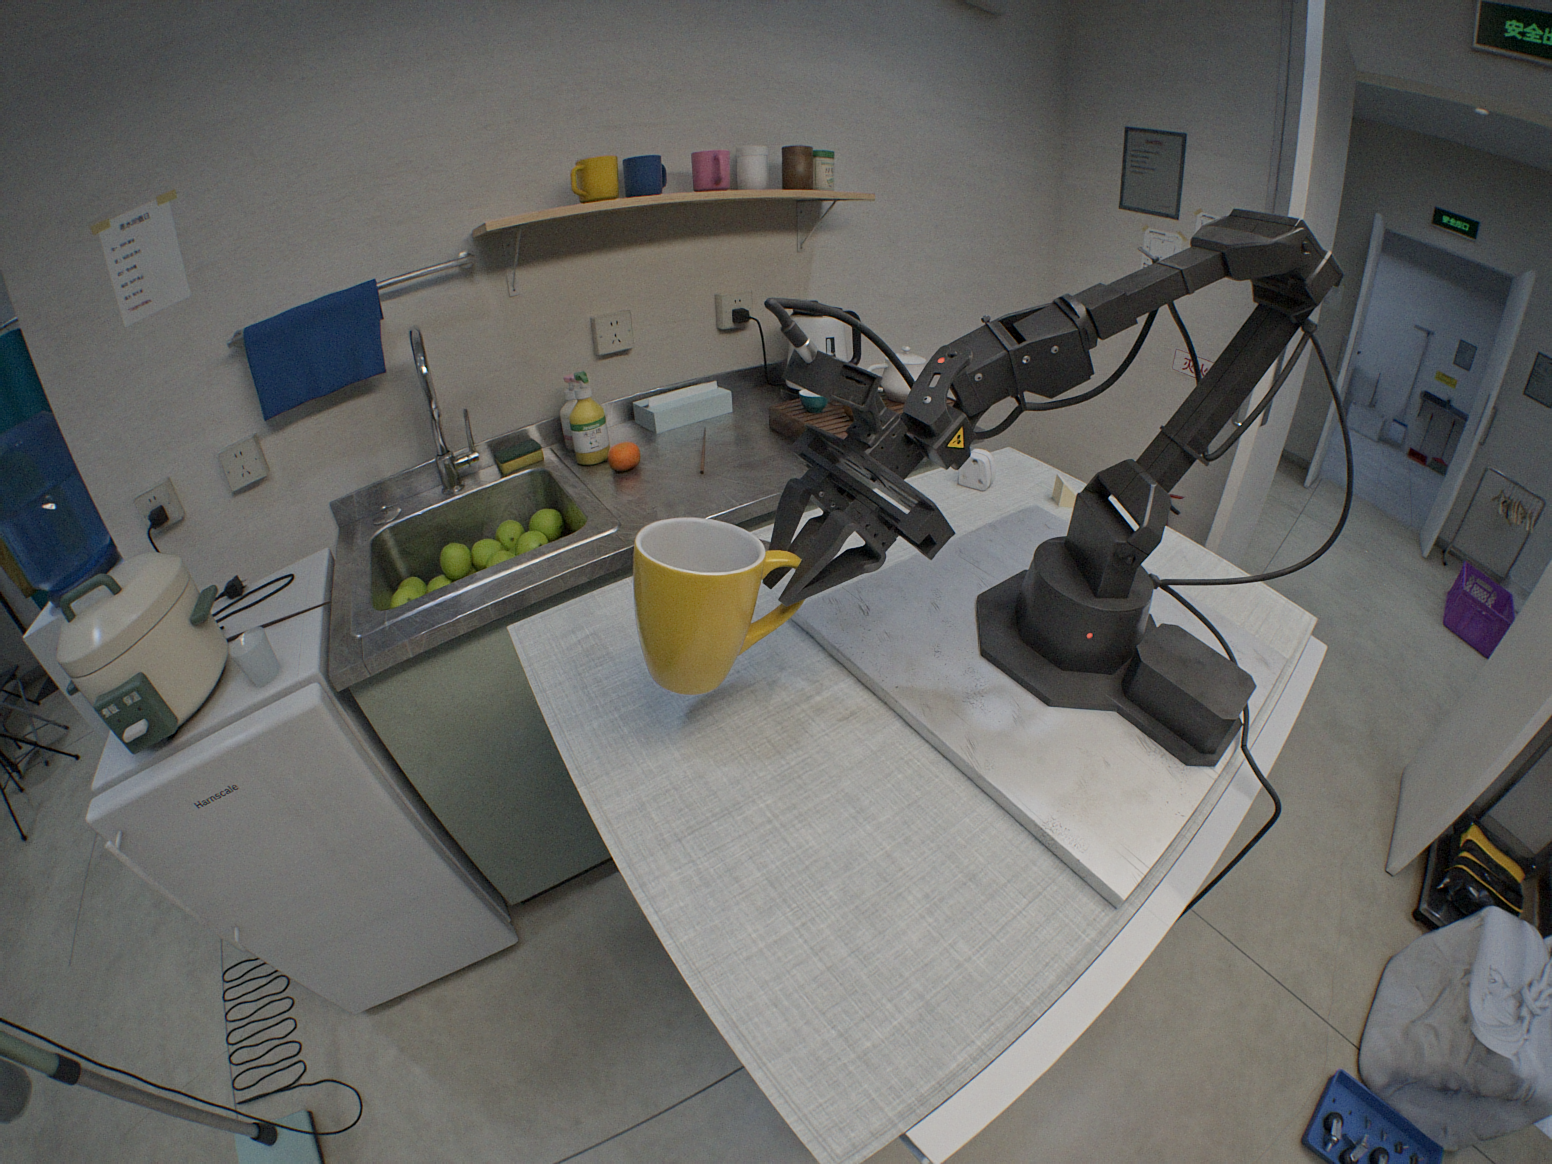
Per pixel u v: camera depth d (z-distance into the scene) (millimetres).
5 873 774
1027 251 1774
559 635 599
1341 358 2891
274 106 476
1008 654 534
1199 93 1093
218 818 545
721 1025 305
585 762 470
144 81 290
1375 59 609
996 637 553
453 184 781
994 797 434
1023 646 542
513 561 833
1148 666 452
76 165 281
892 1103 263
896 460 402
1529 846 883
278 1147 580
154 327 531
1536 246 1268
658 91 887
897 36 1053
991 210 1581
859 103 1138
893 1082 274
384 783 754
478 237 875
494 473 1104
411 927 884
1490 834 889
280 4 364
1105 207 1608
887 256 1472
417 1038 907
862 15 972
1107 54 1235
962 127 1335
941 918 362
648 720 508
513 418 1133
